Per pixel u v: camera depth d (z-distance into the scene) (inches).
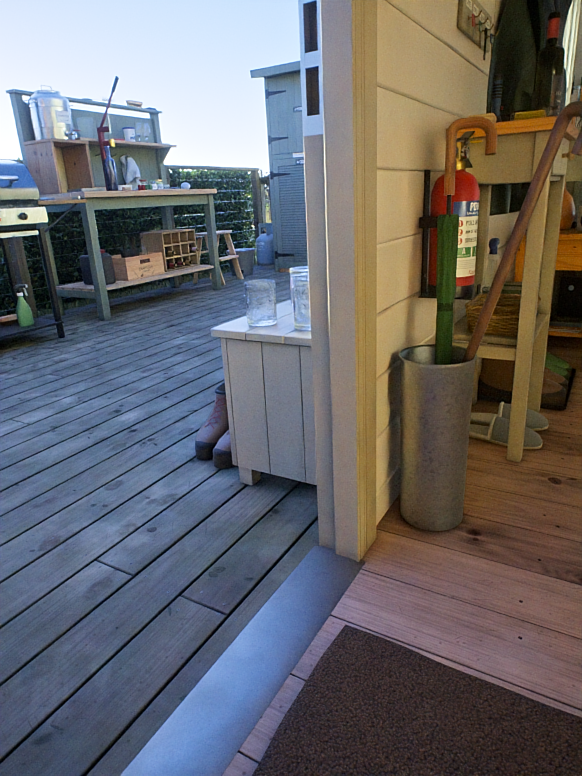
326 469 44.96
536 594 41.24
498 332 59.87
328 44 33.95
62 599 43.44
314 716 32.13
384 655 36.08
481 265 71.35
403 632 38.32
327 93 34.91
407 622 39.19
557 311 103.11
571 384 81.11
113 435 74.44
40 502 58.04
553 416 72.49
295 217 217.10
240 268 222.11
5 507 57.47
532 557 45.33
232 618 40.48
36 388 95.55
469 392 45.78
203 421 77.13
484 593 41.61
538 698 32.93
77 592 44.13
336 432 42.72
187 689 34.81
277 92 204.41
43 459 68.05
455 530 49.44
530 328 55.87
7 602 43.45
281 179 214.81
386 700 33.05
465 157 48.01
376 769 29.16
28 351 121.26
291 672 35.61
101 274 146.64
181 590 43.72
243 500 56.27
